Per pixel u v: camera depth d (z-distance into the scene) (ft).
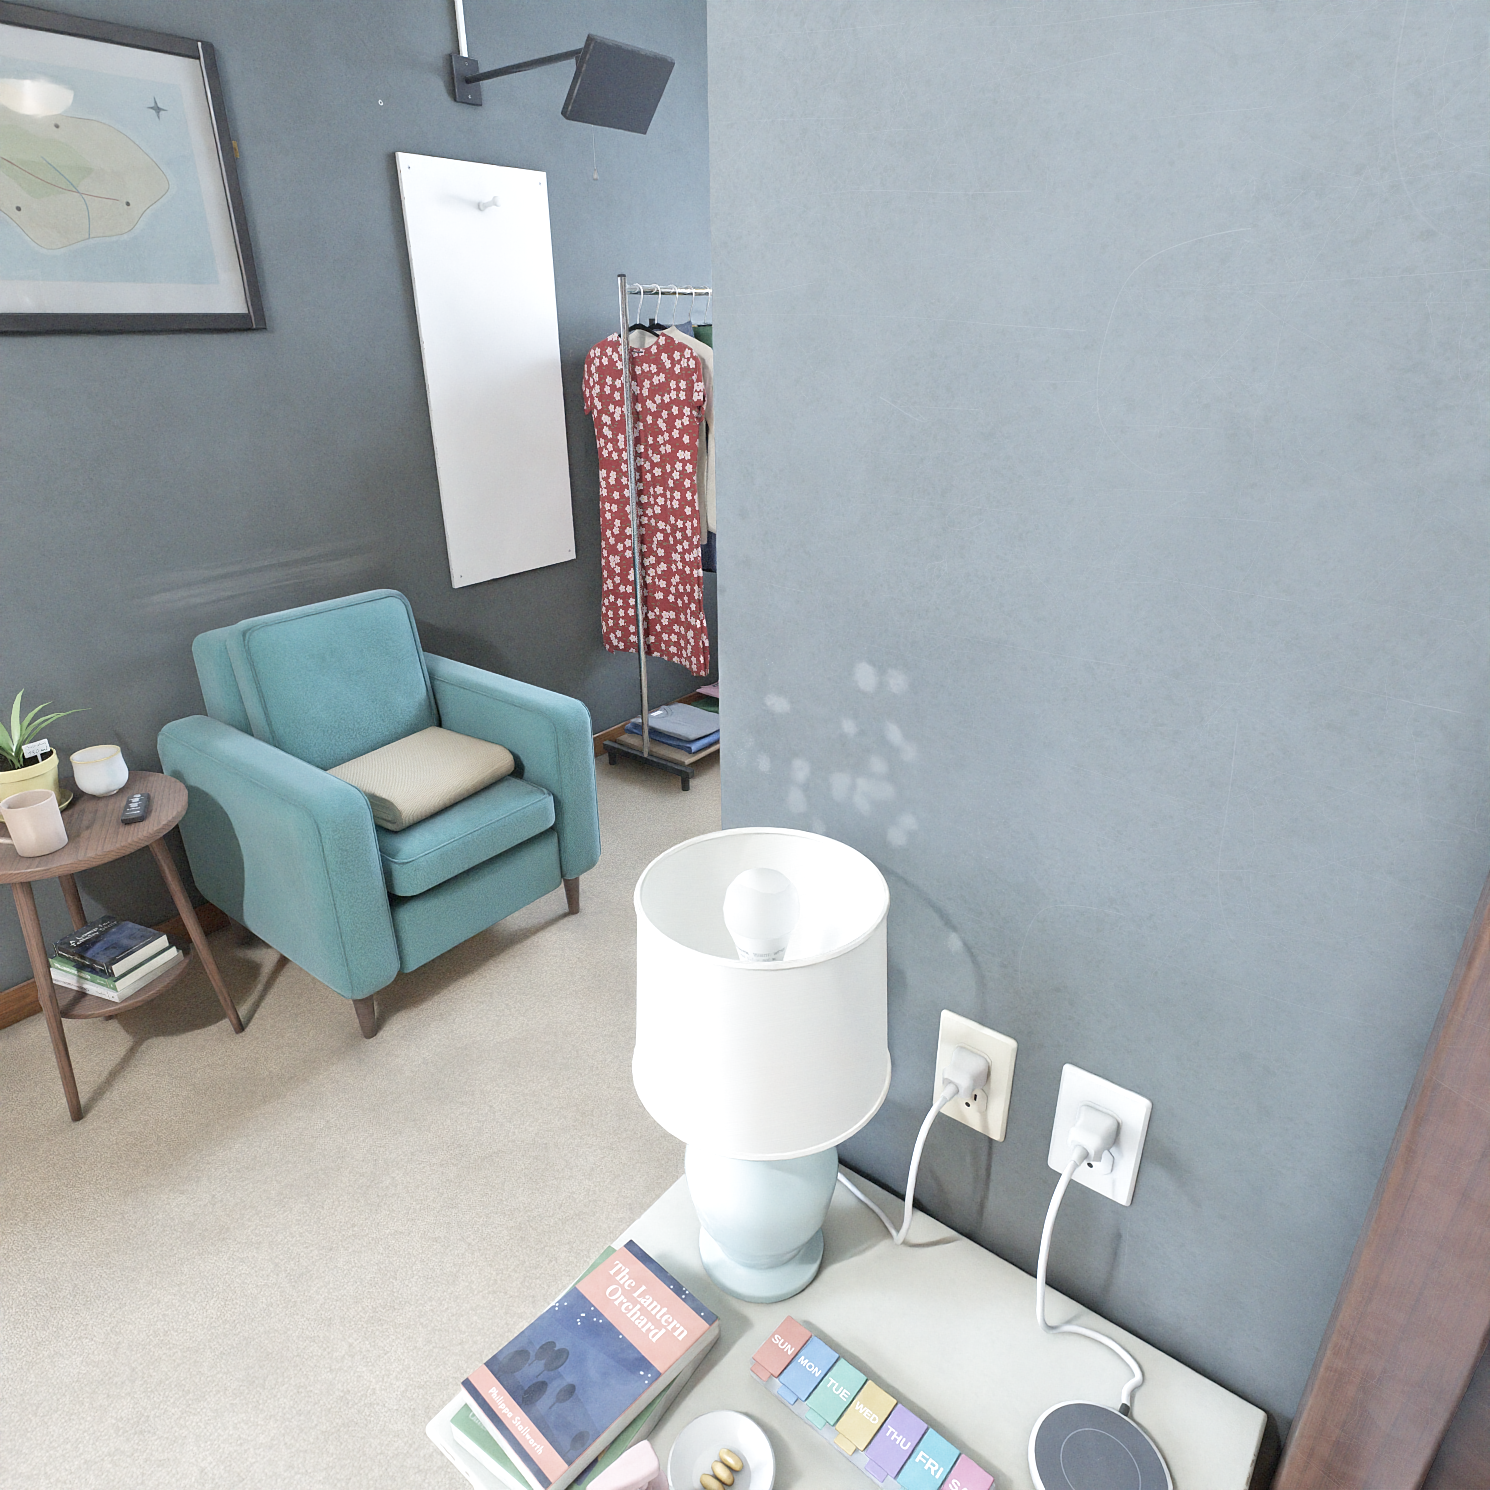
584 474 10.024
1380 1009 2.021
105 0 5.998
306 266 7.332
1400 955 1.962
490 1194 5.577
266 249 7.081
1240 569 1.916
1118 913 2.328
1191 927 2.223
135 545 6.876
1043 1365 2.599
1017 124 1.908
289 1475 4.222
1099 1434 2.402
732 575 2.743
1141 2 1.719
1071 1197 2.704
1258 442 1.826
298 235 7.232
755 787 2.959
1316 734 1.927
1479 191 1.525
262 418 7.350
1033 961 2.527
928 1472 2.286
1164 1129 2.443
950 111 1.978
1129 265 1.865
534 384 9.188
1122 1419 2.435
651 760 10.519
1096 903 2.356
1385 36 1.535
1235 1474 2.350
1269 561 1.880
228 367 7.073
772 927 2.352
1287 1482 2.242
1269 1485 2.598
